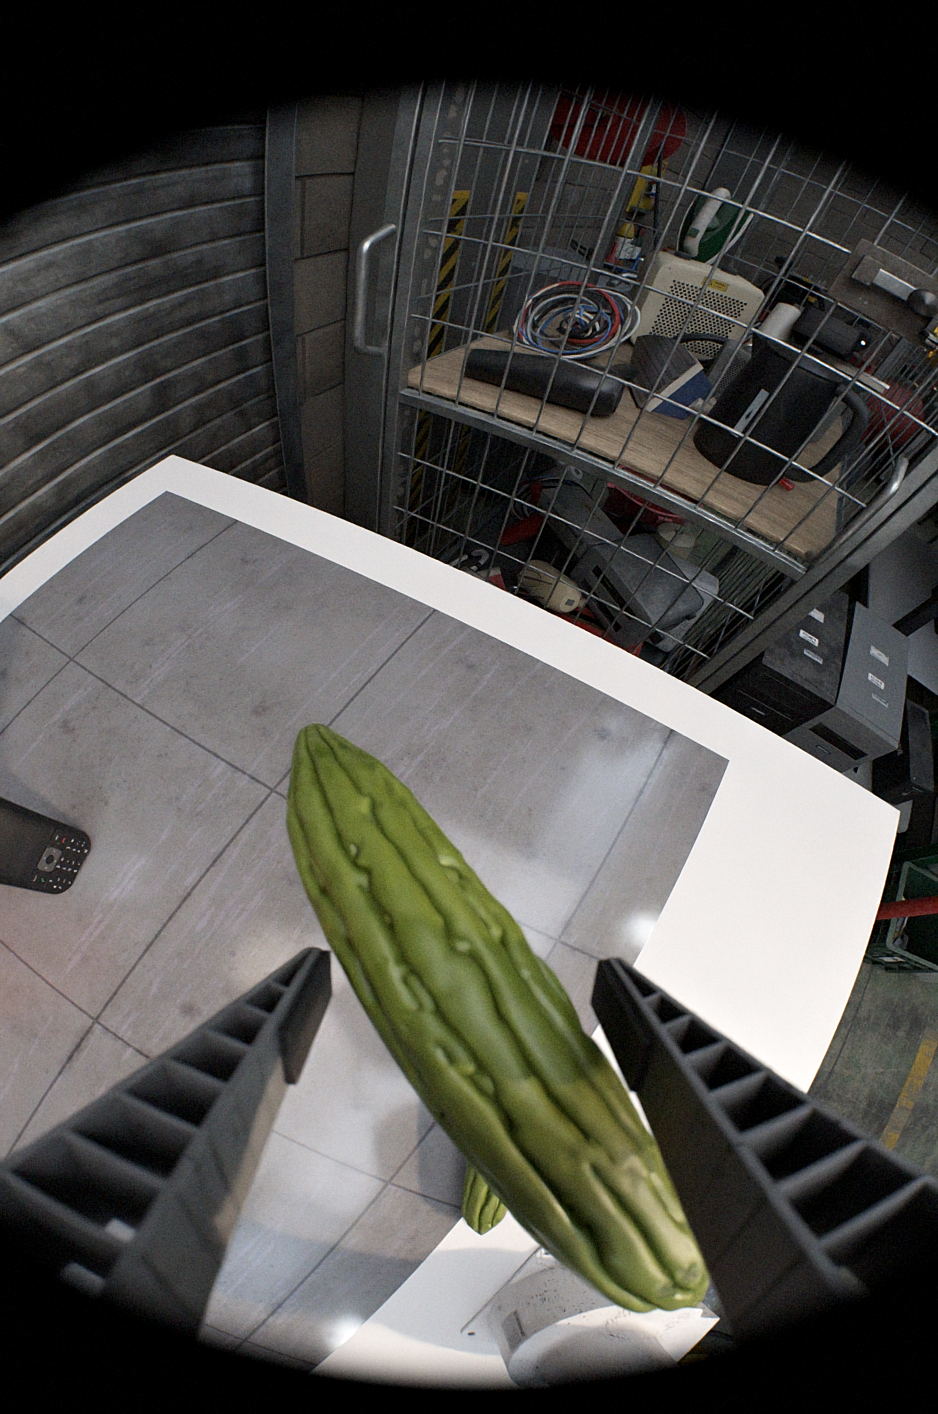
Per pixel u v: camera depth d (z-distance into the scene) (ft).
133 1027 0.938
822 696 3.169
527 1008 0.279
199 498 1.635
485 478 5.764
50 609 1.350
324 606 1.496
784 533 1.978
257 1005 0.261
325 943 1.112
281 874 1.163
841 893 1.366
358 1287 0.710
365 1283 0.720
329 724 1.343
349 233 2.321
